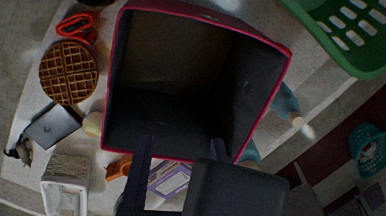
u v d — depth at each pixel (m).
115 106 0.565
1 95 1.445
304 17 0.270
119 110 0.557
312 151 1.969
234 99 0.514
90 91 0.594
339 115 1.645
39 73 0.571
